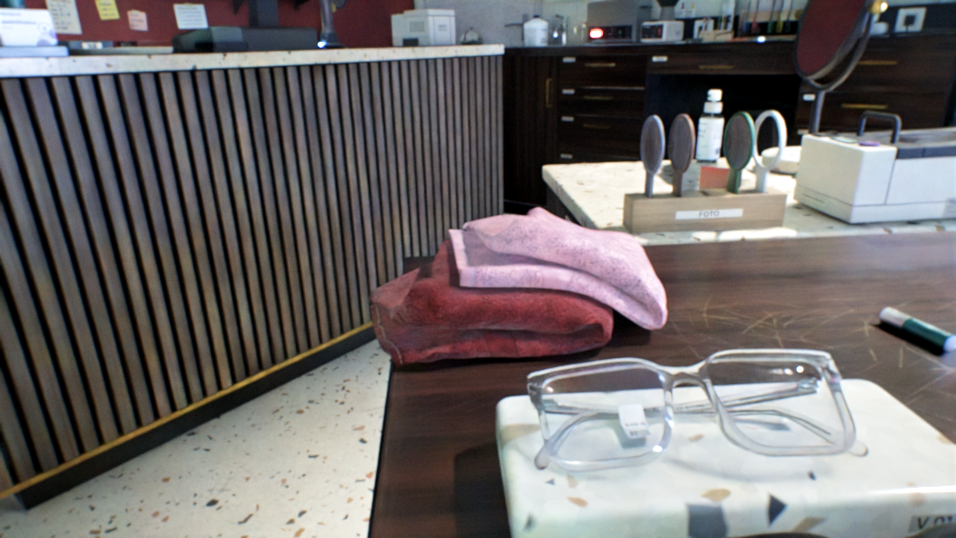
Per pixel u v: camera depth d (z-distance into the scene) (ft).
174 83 4.466
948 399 1.058
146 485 4.605
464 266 1.341
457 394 1.107
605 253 1.263
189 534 4.129
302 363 6.017
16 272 3.909
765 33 9.211
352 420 5.305
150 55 4.238
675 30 9.467
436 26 7.147
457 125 6.835
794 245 1.834
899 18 8.169
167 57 4.323
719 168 2.581
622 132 9.381
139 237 4.433
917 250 1.763
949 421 1.000
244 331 5.257
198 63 4.494
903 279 1.564
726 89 9.959
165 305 4.745
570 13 11.358
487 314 1.205
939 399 1.059
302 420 5.328
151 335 4.646
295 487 4.525
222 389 5.225
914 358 1.191
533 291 1.241
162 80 4.340
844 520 0.738
